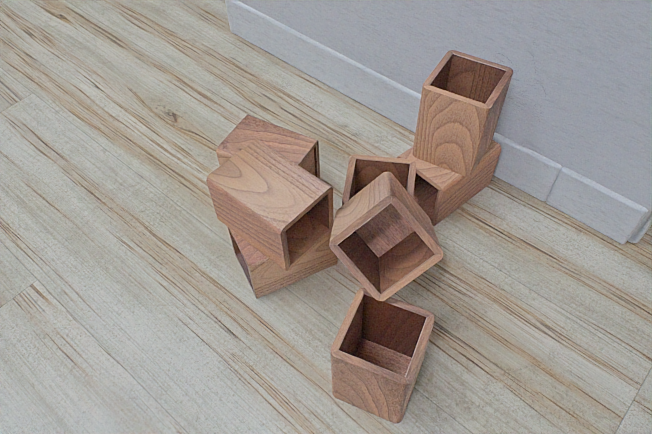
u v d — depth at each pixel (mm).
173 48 984
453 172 688
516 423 581
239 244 628
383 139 838
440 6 676
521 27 622
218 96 904
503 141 736
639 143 614
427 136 667
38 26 1033
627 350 628
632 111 596
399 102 823
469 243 720
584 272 690
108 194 781
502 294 674
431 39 717
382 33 768
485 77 654
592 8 556
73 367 627
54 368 627
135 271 703
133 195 779
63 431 584
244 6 936
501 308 662
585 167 683
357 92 873
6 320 664
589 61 593
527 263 700
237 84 922
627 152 631
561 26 590
